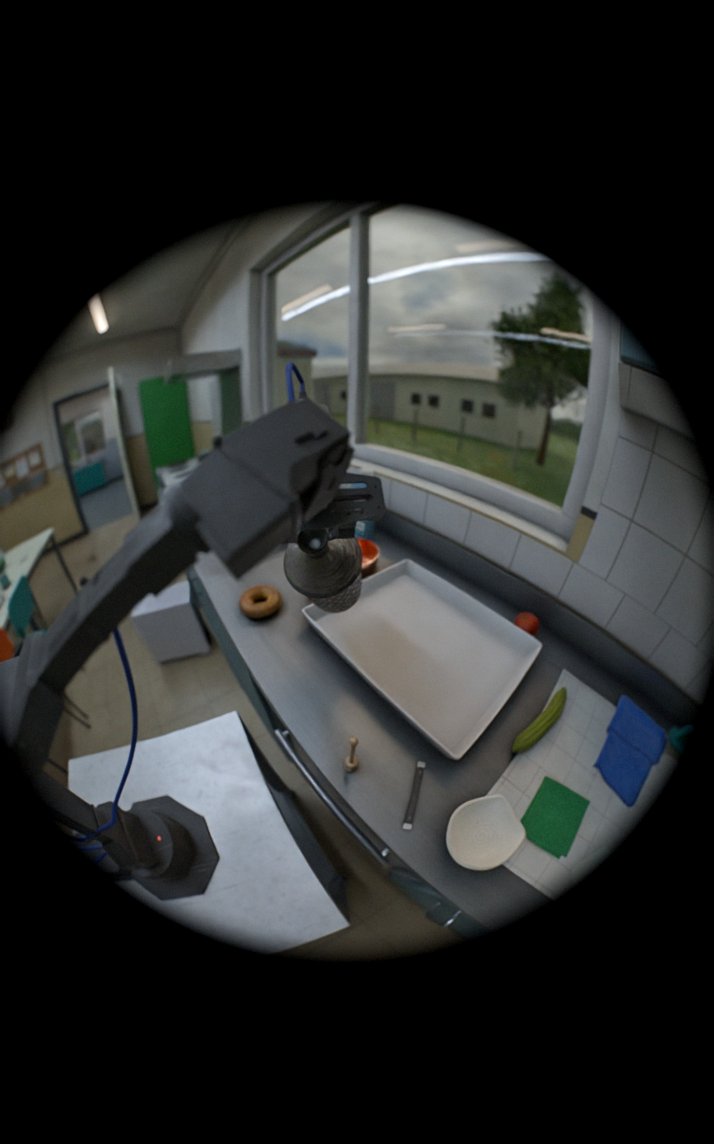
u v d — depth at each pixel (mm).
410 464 906
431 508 802
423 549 869
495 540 669
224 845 310
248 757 458
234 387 1601
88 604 112
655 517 314
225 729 501
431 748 398
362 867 743
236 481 140
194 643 1554
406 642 582
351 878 702
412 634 600
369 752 397
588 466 463
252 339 1261
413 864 247
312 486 214
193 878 239
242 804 380
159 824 264
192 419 2998
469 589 736
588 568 481
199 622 1547
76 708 1040
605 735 350
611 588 443
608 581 446
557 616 569
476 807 290
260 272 981
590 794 268
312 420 159
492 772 350
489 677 501
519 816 278
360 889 659
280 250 762
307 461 158
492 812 283
